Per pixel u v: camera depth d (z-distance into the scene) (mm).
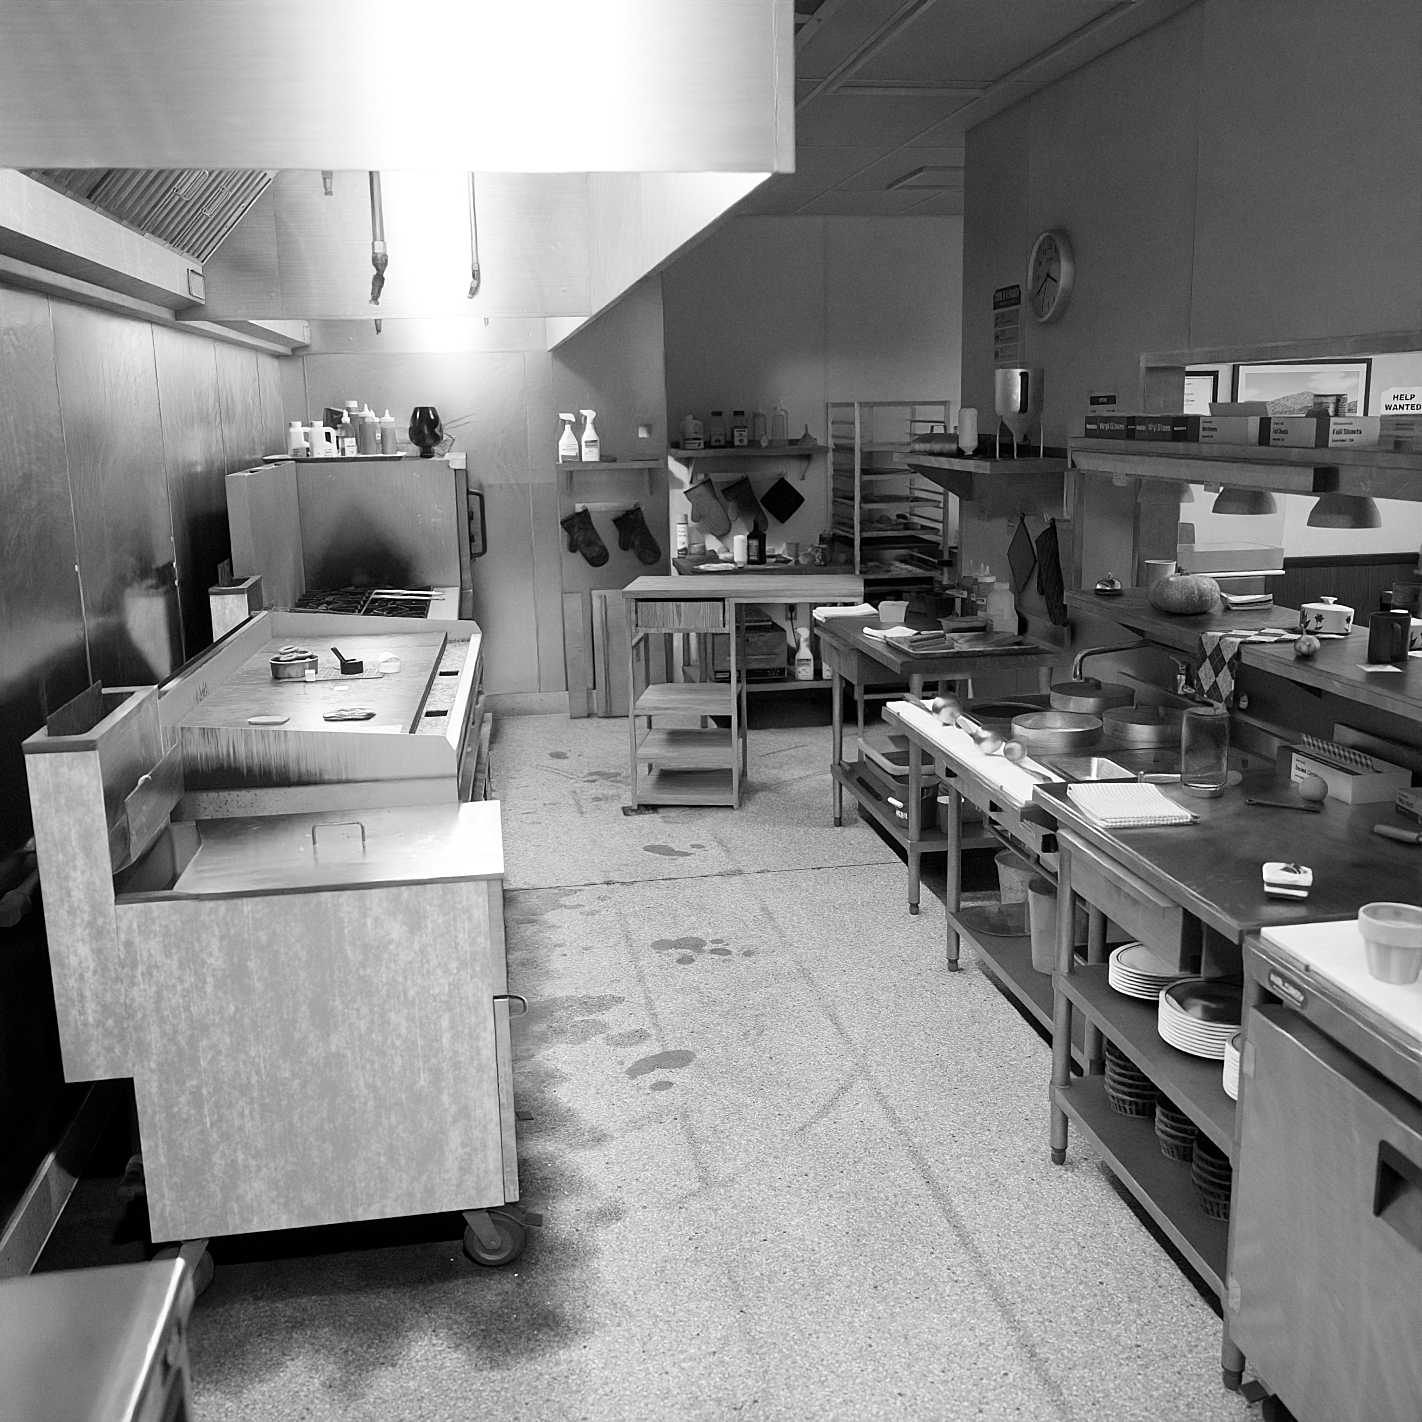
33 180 2878
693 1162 3358
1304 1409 2225
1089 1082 3290
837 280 8049
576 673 8145
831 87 4646
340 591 6768
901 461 5630
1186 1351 2660
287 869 2793
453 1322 2788
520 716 8235
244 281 4681
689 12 1844
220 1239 3084
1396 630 3000
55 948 2644
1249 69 3562
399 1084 2807
